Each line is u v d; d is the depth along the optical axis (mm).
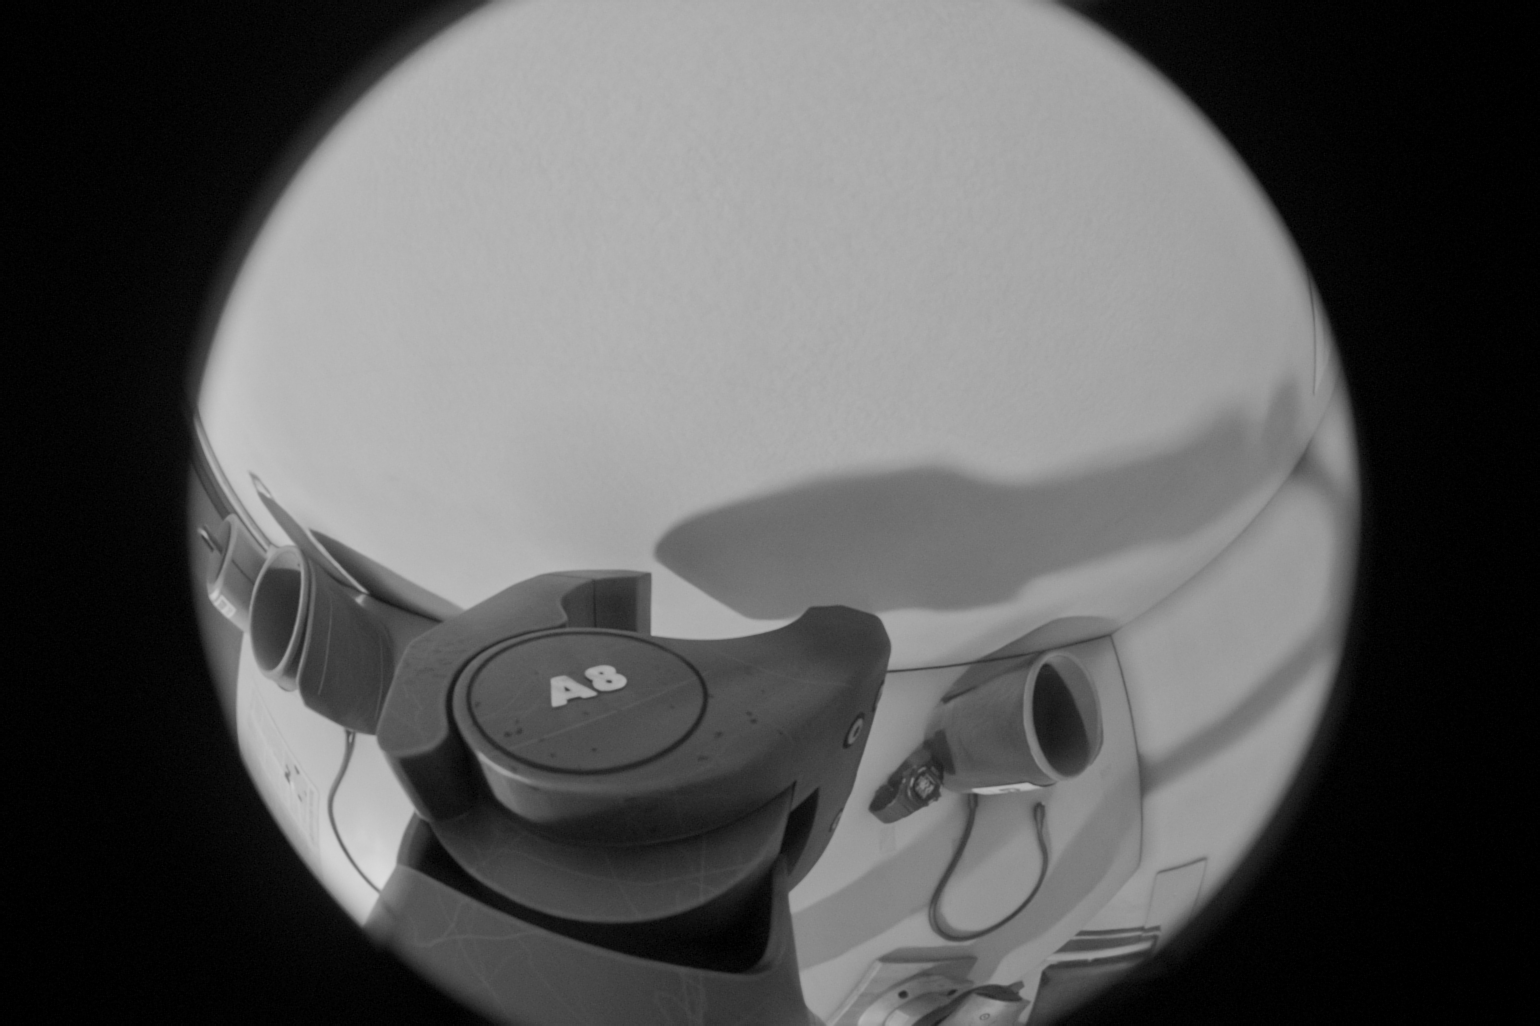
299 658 73
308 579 103
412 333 59
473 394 81
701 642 67
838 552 154
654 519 131
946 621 239
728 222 57
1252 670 138
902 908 180
